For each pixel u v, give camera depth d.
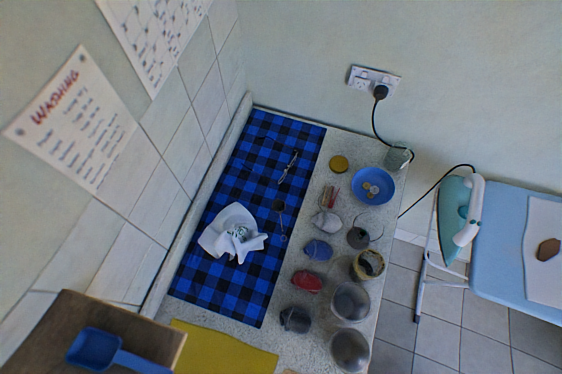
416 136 1.062
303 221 0.990
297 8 0.795
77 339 0.489
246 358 0.843
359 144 1.099
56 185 0.463
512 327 1.716
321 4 0.766
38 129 0.410
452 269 1.824
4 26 0.362
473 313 1.736
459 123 0.954
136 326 0.514
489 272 0.952
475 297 1.767
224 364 0.838
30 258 0.466
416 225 1.655
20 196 0.420
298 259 0.944
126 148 0.581
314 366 0.837
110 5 0.461
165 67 0.622
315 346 0.855
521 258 0.969
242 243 0.873
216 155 1.003
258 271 0.929
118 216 0.621
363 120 1.076
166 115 0.676
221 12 0.776
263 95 1.131
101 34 0.461
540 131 0.901
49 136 0.426
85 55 0.442
